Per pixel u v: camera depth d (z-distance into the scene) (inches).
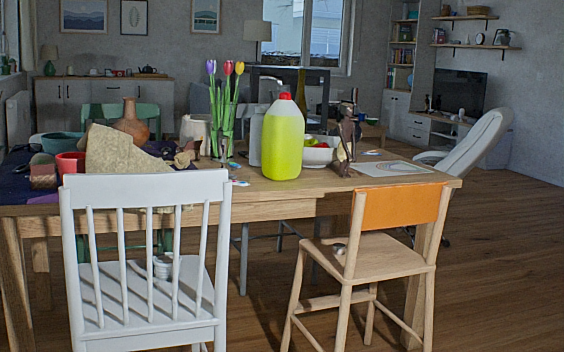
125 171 52.46
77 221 53.79
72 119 215.49
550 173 193.11
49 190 53.97
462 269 107.57
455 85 234.62
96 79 214.58
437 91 247.66
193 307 52.59
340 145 65.53
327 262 59.90
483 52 225.56
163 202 43.48
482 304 91.75
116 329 47.33
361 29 273.12
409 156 231.62
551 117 191.33
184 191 44.08
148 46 235.10
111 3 224.02
